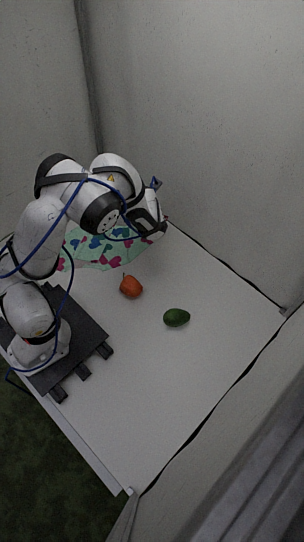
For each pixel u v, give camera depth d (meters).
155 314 1.283
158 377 1.163
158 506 0.500
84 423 1.085
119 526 0.432
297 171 0.877
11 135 1.177
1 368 1.882
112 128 1.377
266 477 0.104
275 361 0.557
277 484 0.103
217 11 0.761
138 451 1.046
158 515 0.428
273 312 1.294
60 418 1.094
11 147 1.205
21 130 1.194
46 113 1.227
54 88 1.179
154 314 1.283
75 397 1.125
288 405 0.111
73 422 1.086
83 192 0.720
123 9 0.948
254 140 0.911
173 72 0.959
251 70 0.785
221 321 1.272
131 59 1.048
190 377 1.165
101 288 1.336
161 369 1.178
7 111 1.112
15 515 1.539
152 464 1.028
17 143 1.217
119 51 1.073
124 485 0.999
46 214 0.704
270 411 0.124
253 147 0.928
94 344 1.173
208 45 0.831
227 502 0.097
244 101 0.851
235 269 1.373
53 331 1.051
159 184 1.230
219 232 1.288
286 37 0.689
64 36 1.090
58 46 1.100
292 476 0.101
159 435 1.070
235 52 0.793
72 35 1.106
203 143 1.064
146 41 0.967
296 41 0.681
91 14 1.057
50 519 1.534
